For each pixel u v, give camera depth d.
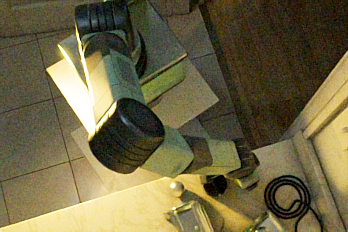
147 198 1.307
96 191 2.167
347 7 2.458
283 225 1.224
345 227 1.215
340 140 1.072
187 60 1.492
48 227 1.275
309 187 1.333
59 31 2.343
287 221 1.312
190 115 1.450
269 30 2.404
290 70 2.358
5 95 2.252
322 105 1.094
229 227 1.300
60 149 2.204
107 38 0.959
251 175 1.171
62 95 2.267
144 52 1.199
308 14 2.437
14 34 2.295
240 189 1.326
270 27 2.408
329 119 1.108
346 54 0.911
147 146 0.792
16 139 2.204
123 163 0.802
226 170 1.017
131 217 1.292
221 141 0.996
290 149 1.361
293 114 2.304
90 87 0.912
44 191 2.155
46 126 2.226
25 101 2.250
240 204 1.316
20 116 2.231
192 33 2.378
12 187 2.153
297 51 2.384
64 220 1.281
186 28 2.383
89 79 0.928
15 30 2.263
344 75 0.946
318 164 1.251
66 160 2.193
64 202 2.148
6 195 2.143
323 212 1.280
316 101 1.136
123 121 0.769
